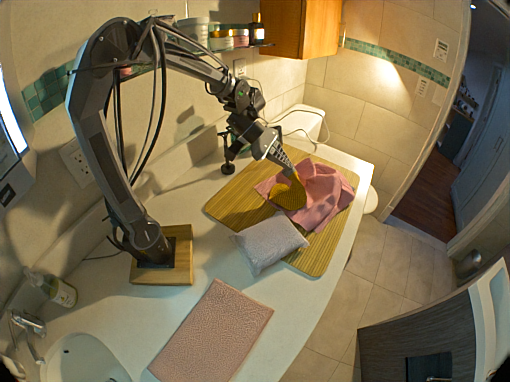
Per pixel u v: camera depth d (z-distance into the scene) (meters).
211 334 0.273
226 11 0.441
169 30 0.169
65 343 0.186
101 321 0.252
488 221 0.652
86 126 0.153
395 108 0.912
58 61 0.175
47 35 0.121
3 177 0.096
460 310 0.235
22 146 0.118
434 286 0.909
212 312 0.305
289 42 0.573
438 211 1.451
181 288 0.344
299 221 0.445
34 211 0.221
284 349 0.258
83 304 0.267
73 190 0.312
